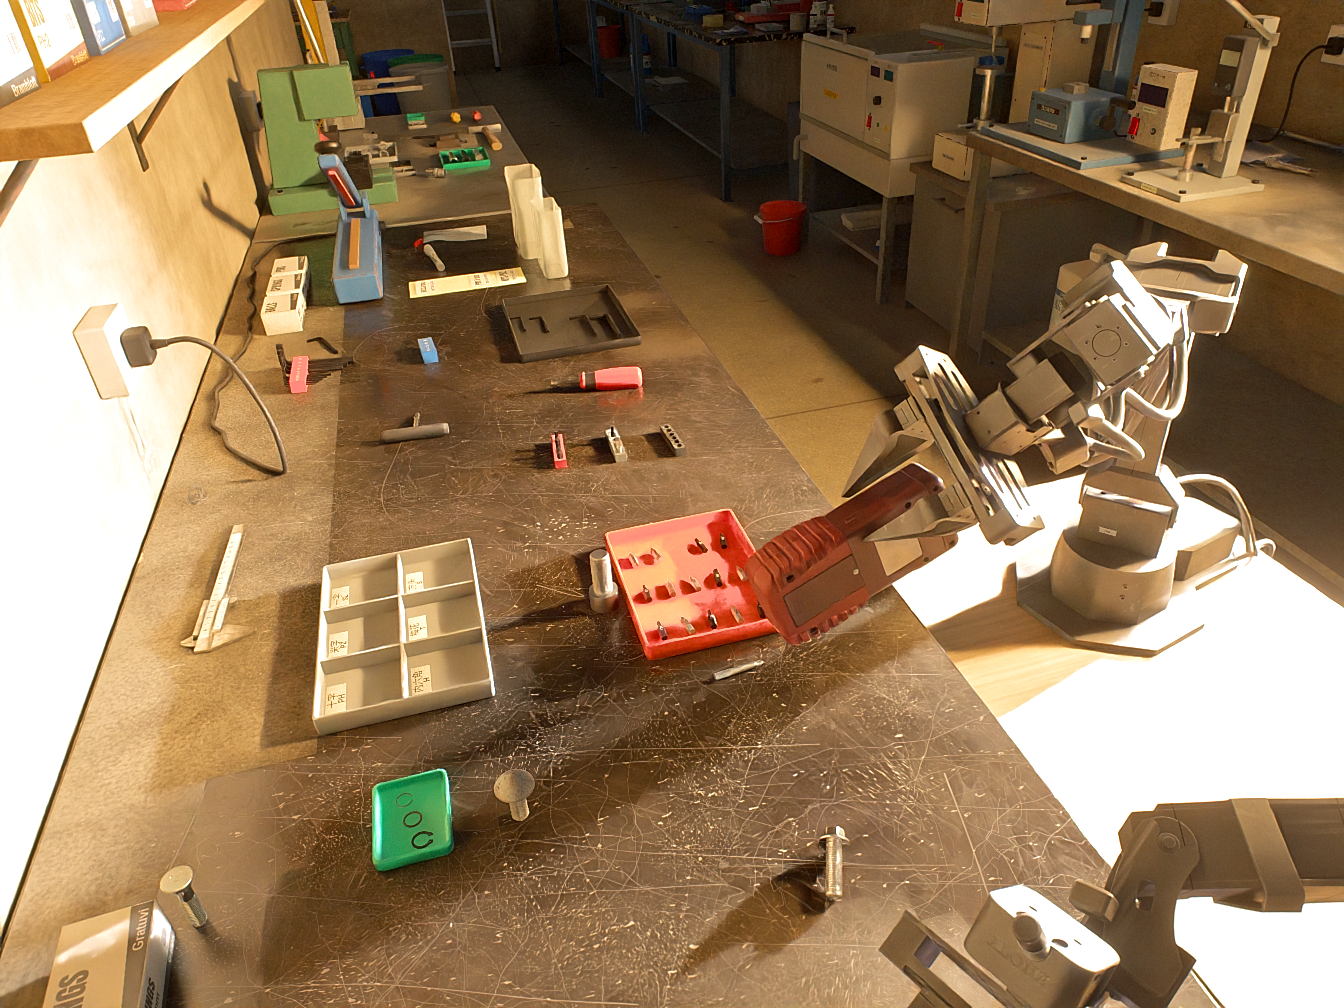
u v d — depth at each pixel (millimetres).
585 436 1267
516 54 9387
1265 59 1973
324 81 2172
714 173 5542
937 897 670
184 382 1399
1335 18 2339
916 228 3447
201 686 890
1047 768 909
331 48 2170
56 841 746
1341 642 1035
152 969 620
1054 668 1022
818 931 653
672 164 5773
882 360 3275
